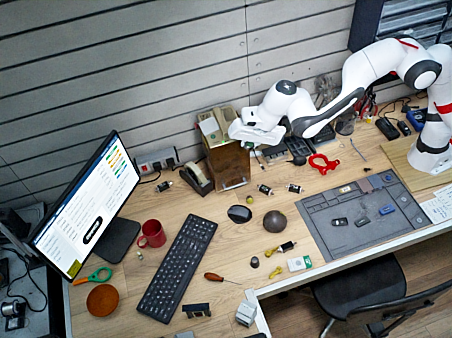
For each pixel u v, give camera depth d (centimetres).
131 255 158.7
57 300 161.0
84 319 144.5
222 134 153.6
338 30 155.1
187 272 150.3
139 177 167.2
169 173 182.4
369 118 188.5
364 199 165.3
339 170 175.7
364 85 124.8
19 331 139.6
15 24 114.0
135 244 161.6
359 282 176.6
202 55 142.9
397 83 189.7
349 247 152.9
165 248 159.4
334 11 146.3
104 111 147.9
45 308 144.0
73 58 127.9
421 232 154.4
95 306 145.2
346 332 211.5
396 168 172.6
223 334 137.5
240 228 162.2
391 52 120.4
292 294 226.5
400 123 186.0
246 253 155.3
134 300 147.4
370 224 158.1
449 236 239.7
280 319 218.6
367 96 166.2
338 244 154.0
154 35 130.9
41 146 150.9
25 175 159.4
